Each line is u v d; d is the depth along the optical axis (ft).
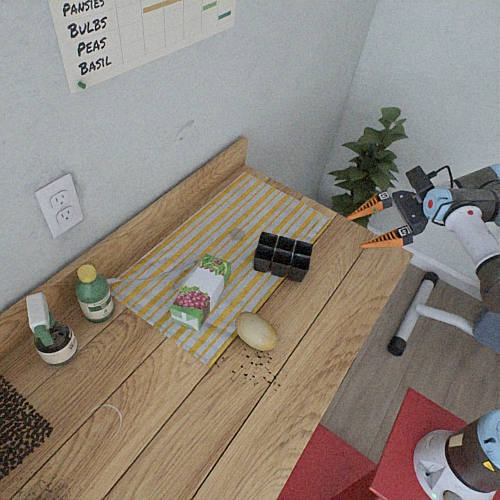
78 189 2.460
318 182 7.182
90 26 1.989
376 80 5.661
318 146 6.090
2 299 2.412
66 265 2.720
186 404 2.445
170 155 3.063
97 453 2.236
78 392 2.431
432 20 4.879
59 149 2.200
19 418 2.313
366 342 6.044
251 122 3.889
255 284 3.059
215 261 2.913
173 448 2.286
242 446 2.327
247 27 3.066
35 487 2.116
